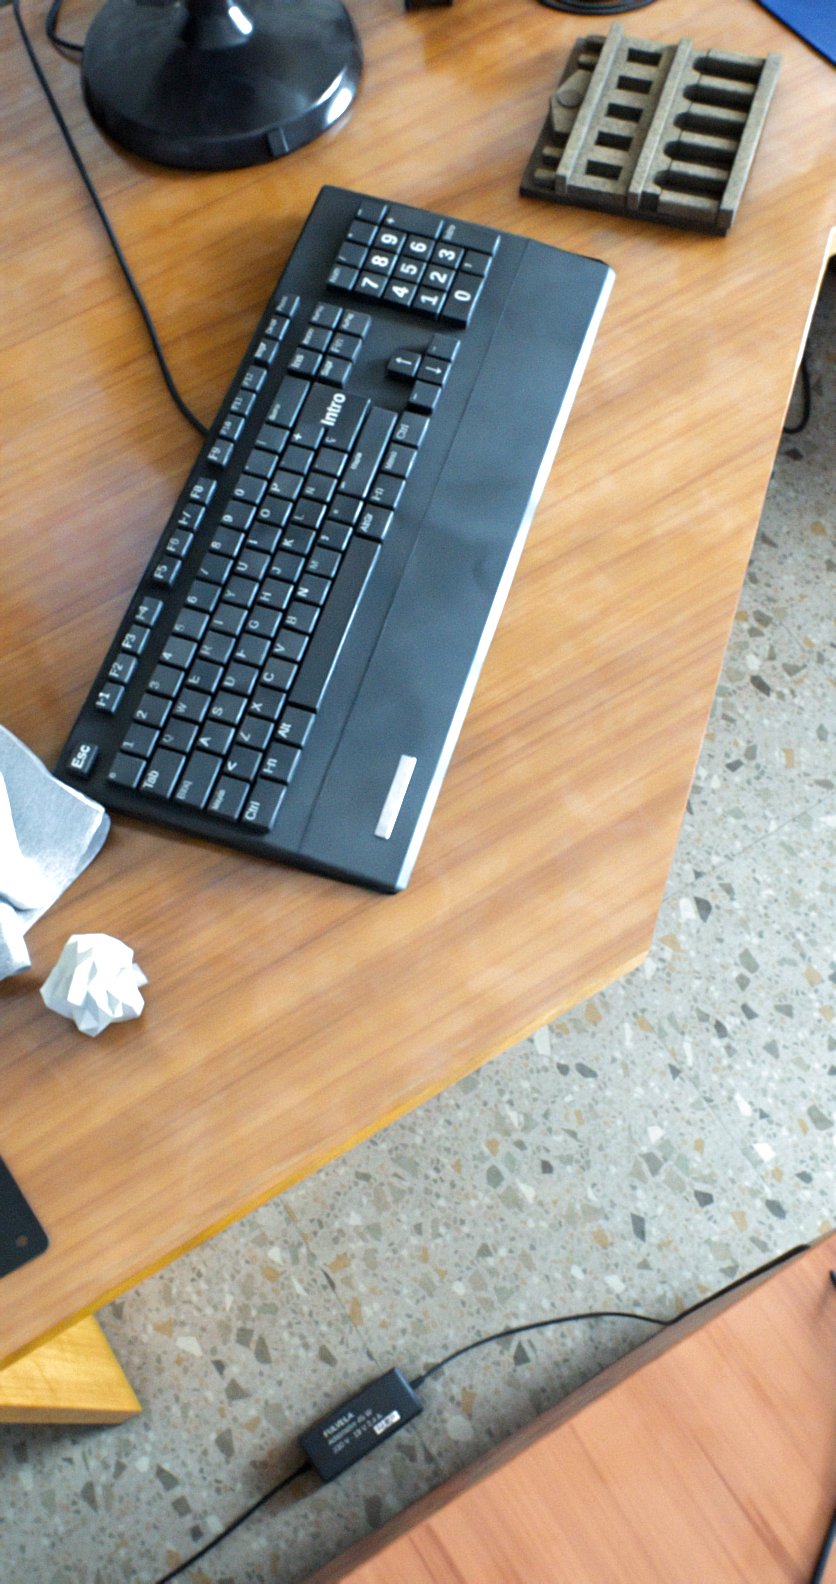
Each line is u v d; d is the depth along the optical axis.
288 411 0.875
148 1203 0.718
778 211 0.965
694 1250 1.386
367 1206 1.413
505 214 0.972
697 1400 0.646
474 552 0.856
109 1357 1.336
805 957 1.499
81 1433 1.339
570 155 0.958
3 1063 0.749
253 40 0.991
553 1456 0.639
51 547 0.876
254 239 0.970
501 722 0.819
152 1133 0.732
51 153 1.008
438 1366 1.341
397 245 0.928
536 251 0.942
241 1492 1.315
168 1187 0.721
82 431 0.911
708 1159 1.420
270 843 0.778
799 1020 1.473
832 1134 1.426
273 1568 1.289
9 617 0.857
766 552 1.698
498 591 0.849
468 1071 0.759
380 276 0.918
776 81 1.013
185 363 0.930
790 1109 1.437
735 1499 0.630
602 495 0.878
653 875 0.779
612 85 0.994
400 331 0.912
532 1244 1.393
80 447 0.906
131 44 1.001
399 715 0.812
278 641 0.815
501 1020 0.749
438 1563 0.623
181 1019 0.755
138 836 0.798
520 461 0.883
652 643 0.836
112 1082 0.743
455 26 1.046
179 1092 0.740
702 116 0.977
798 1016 1.474
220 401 0.917
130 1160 0.727
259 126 0.978
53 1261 0.708
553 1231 1.397
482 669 0.833
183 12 0.983
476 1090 1.455
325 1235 1.403
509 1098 1.451
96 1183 0.723
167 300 0.951
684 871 1.542
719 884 1.535
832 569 1.686
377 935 0.770
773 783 1.579
